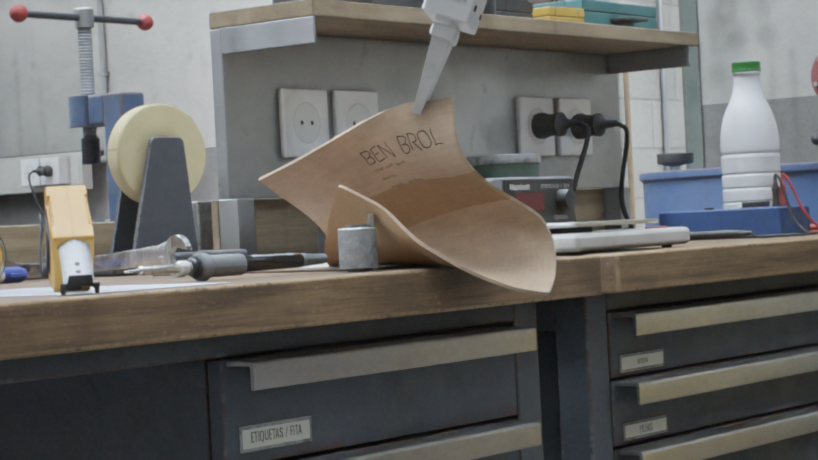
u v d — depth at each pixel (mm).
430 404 1860
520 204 1802
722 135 2810
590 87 2958
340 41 2503
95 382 1728
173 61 6058
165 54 6077
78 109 2615
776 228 2642
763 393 2375
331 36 2490
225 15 2325
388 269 1811
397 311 1728
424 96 1774
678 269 2109
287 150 2402
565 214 2463
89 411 1734
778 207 2640
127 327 1474
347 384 1766
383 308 1713
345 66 2509
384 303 1714
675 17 8318
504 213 1826
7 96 6513
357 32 2463
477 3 1754
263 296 1593
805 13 4793
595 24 2712
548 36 2648
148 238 2144
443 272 1783
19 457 1791
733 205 2794
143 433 1695
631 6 2863
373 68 2553
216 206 2344
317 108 2449
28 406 1781
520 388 1977
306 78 2449
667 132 8177
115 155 2145
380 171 1842
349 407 1767
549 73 2873
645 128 8096
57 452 1761
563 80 2901
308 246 2468
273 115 2398
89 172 6197
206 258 1703
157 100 6104
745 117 2785
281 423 1692
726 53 4925
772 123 2794
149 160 2147
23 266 2112
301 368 1672
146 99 6133
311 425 1725
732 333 2321
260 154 2377
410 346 1790
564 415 2097
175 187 2166
